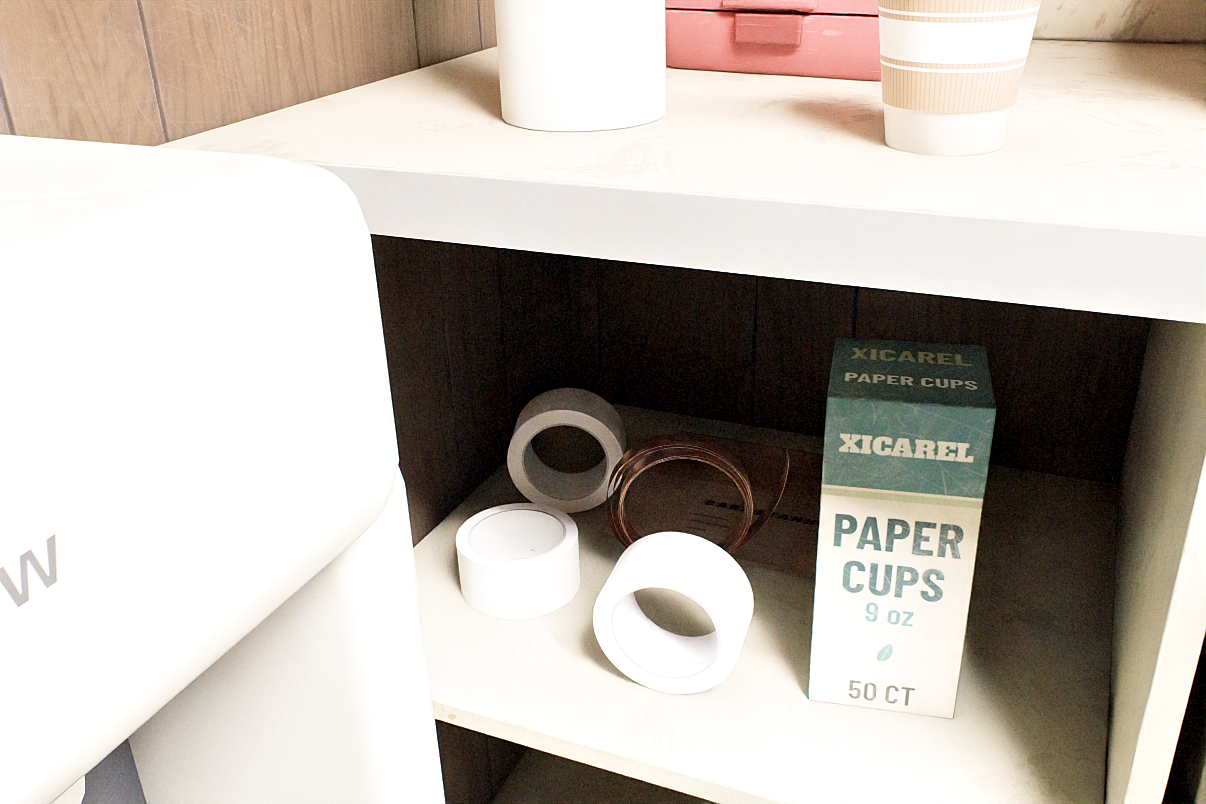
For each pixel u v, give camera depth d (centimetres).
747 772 72.6
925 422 67.4
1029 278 47.0
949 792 70.5
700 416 121.6
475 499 105.8
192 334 20.7
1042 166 53.7
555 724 77.3
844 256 49.9
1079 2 88.7
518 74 64.3
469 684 81.5
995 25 52.6
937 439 67.7
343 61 79.9
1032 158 55.2
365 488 26.8
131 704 20.8
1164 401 73.9
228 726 33.0
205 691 32.8
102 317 19.0
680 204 52.1
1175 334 73.9
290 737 32.0
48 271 18.7
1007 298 47.7
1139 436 90.0
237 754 33.5
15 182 23.3
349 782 31.7
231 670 31.8
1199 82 72.1
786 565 93.3
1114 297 45.9
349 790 31.9
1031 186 50.5
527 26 62.5
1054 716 76.5
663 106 67.2
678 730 76.4
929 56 53.9
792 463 109.3
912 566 72.0
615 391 124.8
